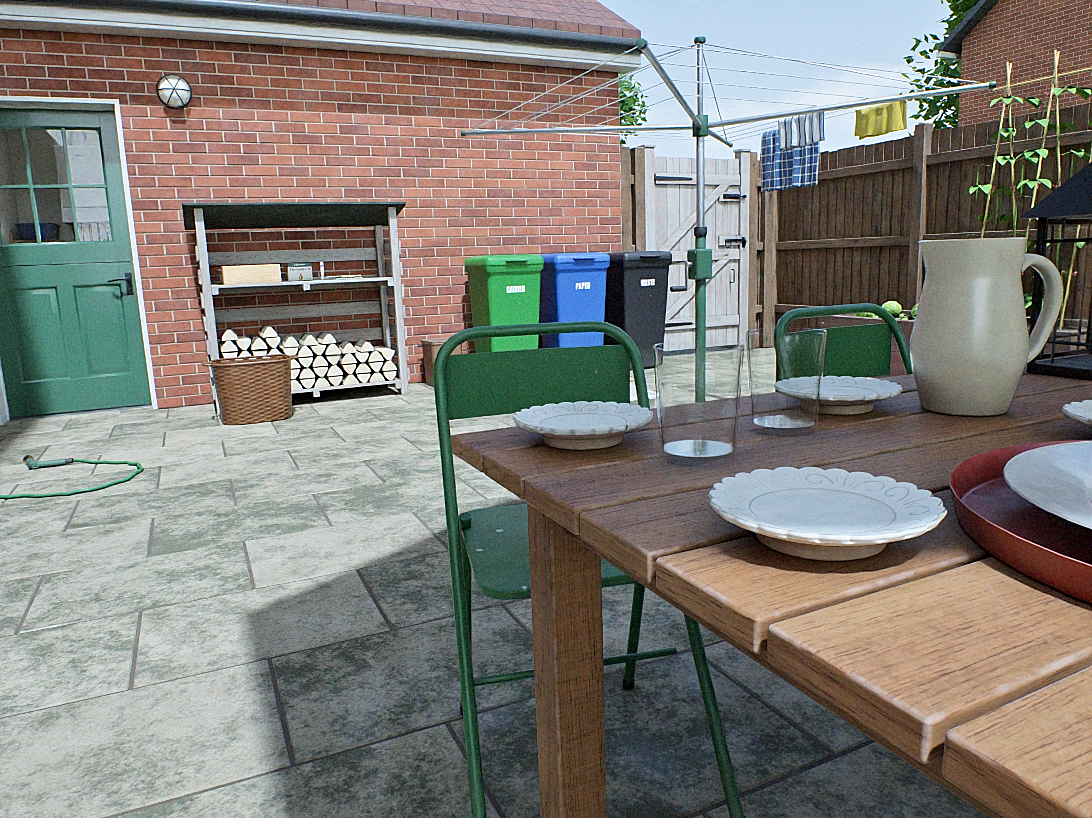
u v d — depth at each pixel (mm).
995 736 258
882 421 751
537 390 1458
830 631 337
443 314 6034
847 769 1334
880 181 6201
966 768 257
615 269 6124
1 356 4962
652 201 6678
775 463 614
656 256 6054
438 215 5884
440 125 5779
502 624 1933
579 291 5876
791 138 3565
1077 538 428
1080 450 520
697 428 750
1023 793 238
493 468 656
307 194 5449
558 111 6169
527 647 1812
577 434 650
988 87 3002
